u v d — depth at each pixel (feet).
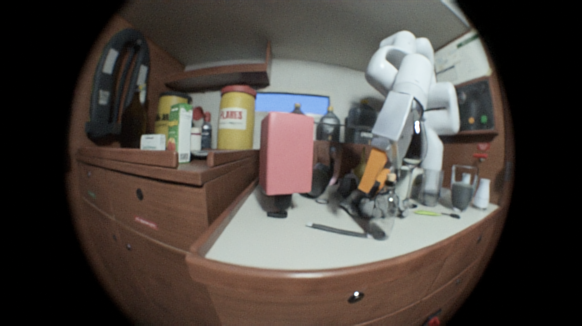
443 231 0.534
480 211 0.583
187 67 2.792
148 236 0.686
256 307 0.446
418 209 0.912
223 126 1.985
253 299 0.441
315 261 0.495
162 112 1.896
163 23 1.260
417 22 1.042
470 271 0.525
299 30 1.890
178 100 2.023
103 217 0.673
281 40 2.188
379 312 0.475
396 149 0.588
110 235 0.689
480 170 0.872
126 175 0.650
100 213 0.670
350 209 0.937
